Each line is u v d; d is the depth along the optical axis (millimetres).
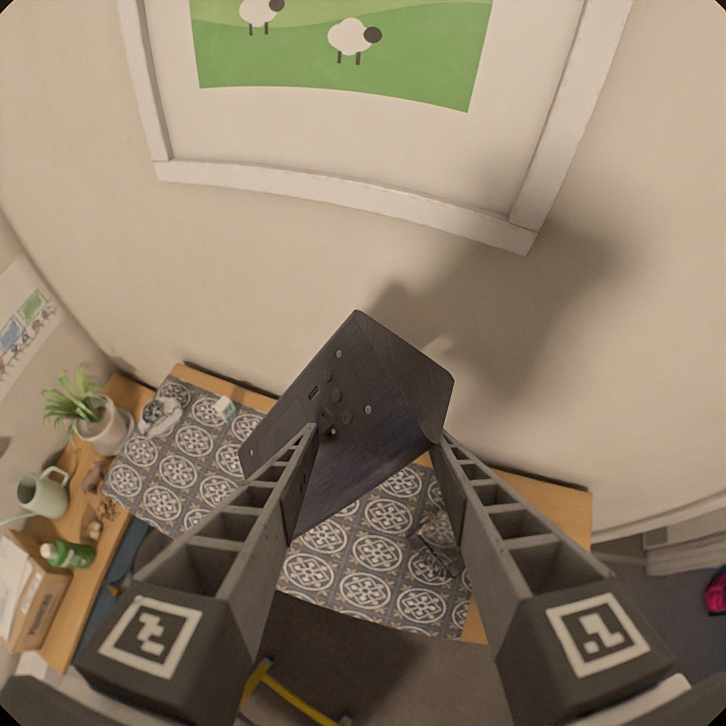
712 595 987
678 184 137
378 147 189
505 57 122
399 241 256
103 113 208
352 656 1030
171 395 535
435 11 112
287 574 398
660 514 527
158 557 56
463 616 375
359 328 149
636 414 317
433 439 122
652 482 430
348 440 144
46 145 246
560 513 466
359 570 410
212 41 145
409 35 127
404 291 297
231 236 304
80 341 704
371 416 138
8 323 474
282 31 137
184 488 449
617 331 245
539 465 492
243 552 62
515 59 121
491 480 92
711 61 73
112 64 166
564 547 59
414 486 486
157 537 1168
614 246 191
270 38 141
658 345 236
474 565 73
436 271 268
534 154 156
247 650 50
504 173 176
